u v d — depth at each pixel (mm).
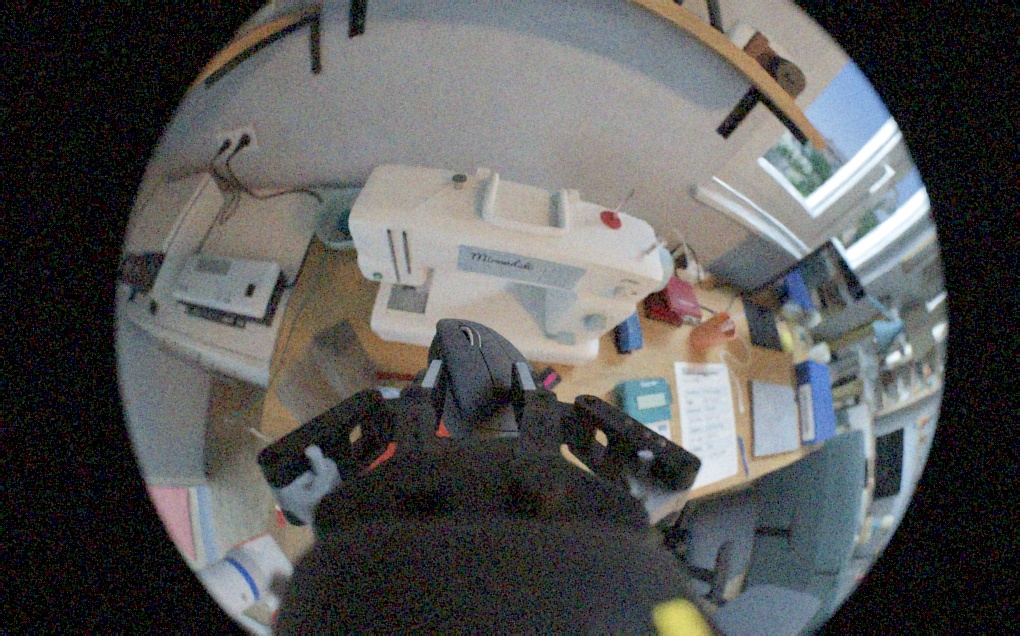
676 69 312
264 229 469
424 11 233
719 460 562
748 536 785
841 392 962
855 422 2022
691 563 703
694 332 656
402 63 320
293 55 223
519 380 133
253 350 387
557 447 74
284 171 484
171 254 267
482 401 141
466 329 174
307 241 497
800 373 770
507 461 76
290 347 402
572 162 541
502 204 289
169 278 275
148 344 328
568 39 296
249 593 134
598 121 443
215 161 354
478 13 251
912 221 307
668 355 624
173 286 295
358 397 97
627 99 390
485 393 146
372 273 318
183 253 314
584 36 288
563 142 496
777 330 819
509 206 290
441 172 284
